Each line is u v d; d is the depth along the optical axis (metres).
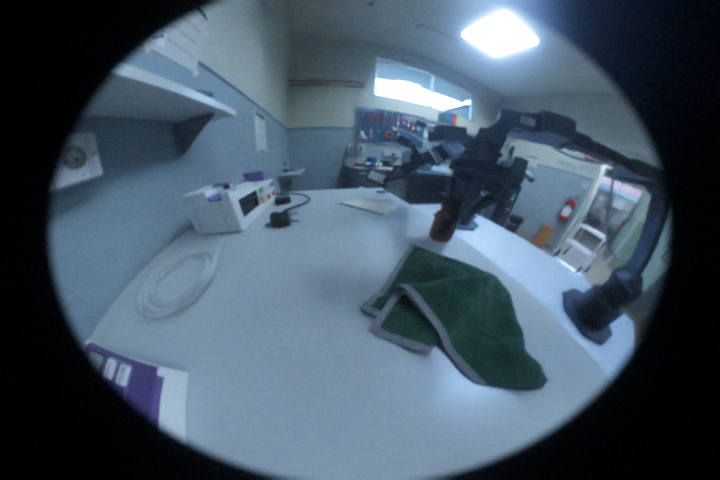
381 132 1.662
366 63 1.017
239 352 0.080
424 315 0.118
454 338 0.099
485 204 0.190
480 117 1.658
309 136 1.535
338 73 1.073
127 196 0.103
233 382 0.053
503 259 0.361
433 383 0.066
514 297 0.136
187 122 0.182
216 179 0.406
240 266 0.185
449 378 0.068
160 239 0.188
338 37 0.670
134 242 0.122
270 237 0.263
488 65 0.728
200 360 0.059
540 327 0.085
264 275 0.176
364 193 0.574
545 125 0.088
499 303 0.122
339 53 0.873
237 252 0.214
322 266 0.201
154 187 0.166
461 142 0.165
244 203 0.280
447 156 0.354
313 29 0.490
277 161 1.177
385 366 0.085
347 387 0.068
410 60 0.991
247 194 0.291
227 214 0.244
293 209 0.400
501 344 0.079
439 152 0.367
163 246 0.195
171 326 0.075
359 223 0.328
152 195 0.164
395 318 0.124
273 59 0.512
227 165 0.463
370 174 0.465
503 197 1.236
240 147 0.539
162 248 0.191
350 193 0.568
